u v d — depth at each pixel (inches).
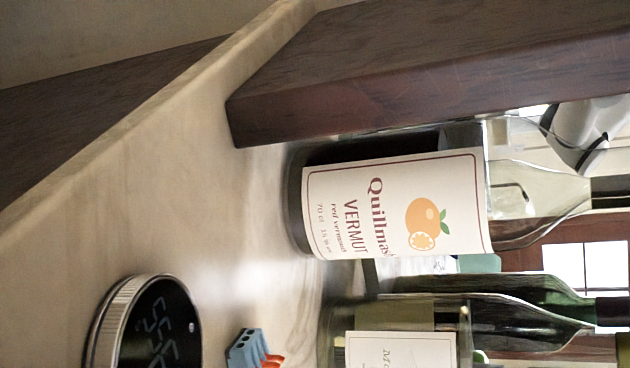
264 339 14.58
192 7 24.11
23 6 27.41
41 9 27.08
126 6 25.28
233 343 14.43
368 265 25.50
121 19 25.63
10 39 28.46
